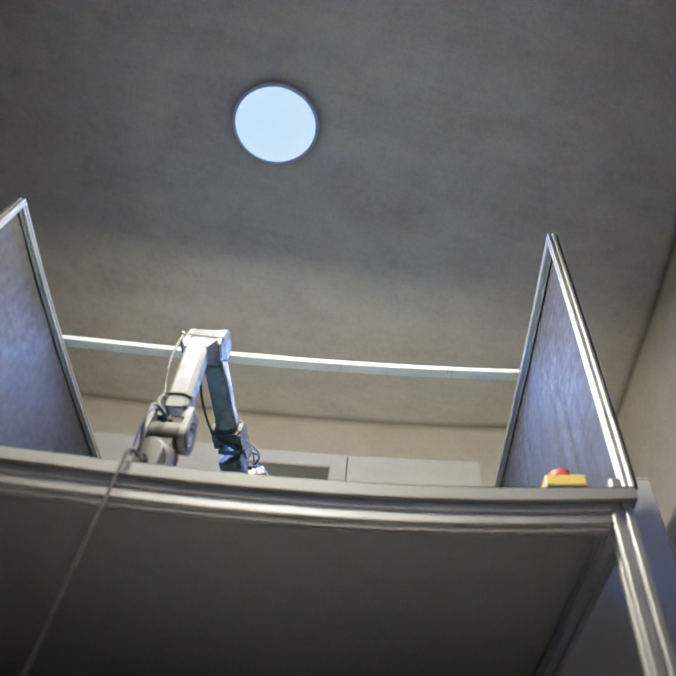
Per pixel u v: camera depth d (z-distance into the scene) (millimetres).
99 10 2350
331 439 3306
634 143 2700
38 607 1101
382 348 3194
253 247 2893
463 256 2945
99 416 3219
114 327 3105
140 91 2520
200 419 3311
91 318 3076
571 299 1429
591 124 2654
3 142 2599
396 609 1090
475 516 908
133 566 1017
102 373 3259
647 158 2735
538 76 2551
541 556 1012
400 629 1130
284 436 3285
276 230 2853
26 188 2712
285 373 3265
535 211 2844
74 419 1935
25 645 1186
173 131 2611
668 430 2789
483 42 2479
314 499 908
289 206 2798
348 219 2837
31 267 1672
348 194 2778
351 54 2486
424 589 1055
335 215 2825
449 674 1241
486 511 920
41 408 1730
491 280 3013
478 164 2728
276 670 1222
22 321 1630
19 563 1022
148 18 2378
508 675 1253
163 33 2410
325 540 973
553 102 2605
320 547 983
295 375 3273
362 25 2432
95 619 1119
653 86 2579
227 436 1413
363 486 929
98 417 3212
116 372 3255
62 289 2986
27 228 1610
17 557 1012
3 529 969
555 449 1495
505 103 2602
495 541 984
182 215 2804
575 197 2816
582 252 2954
